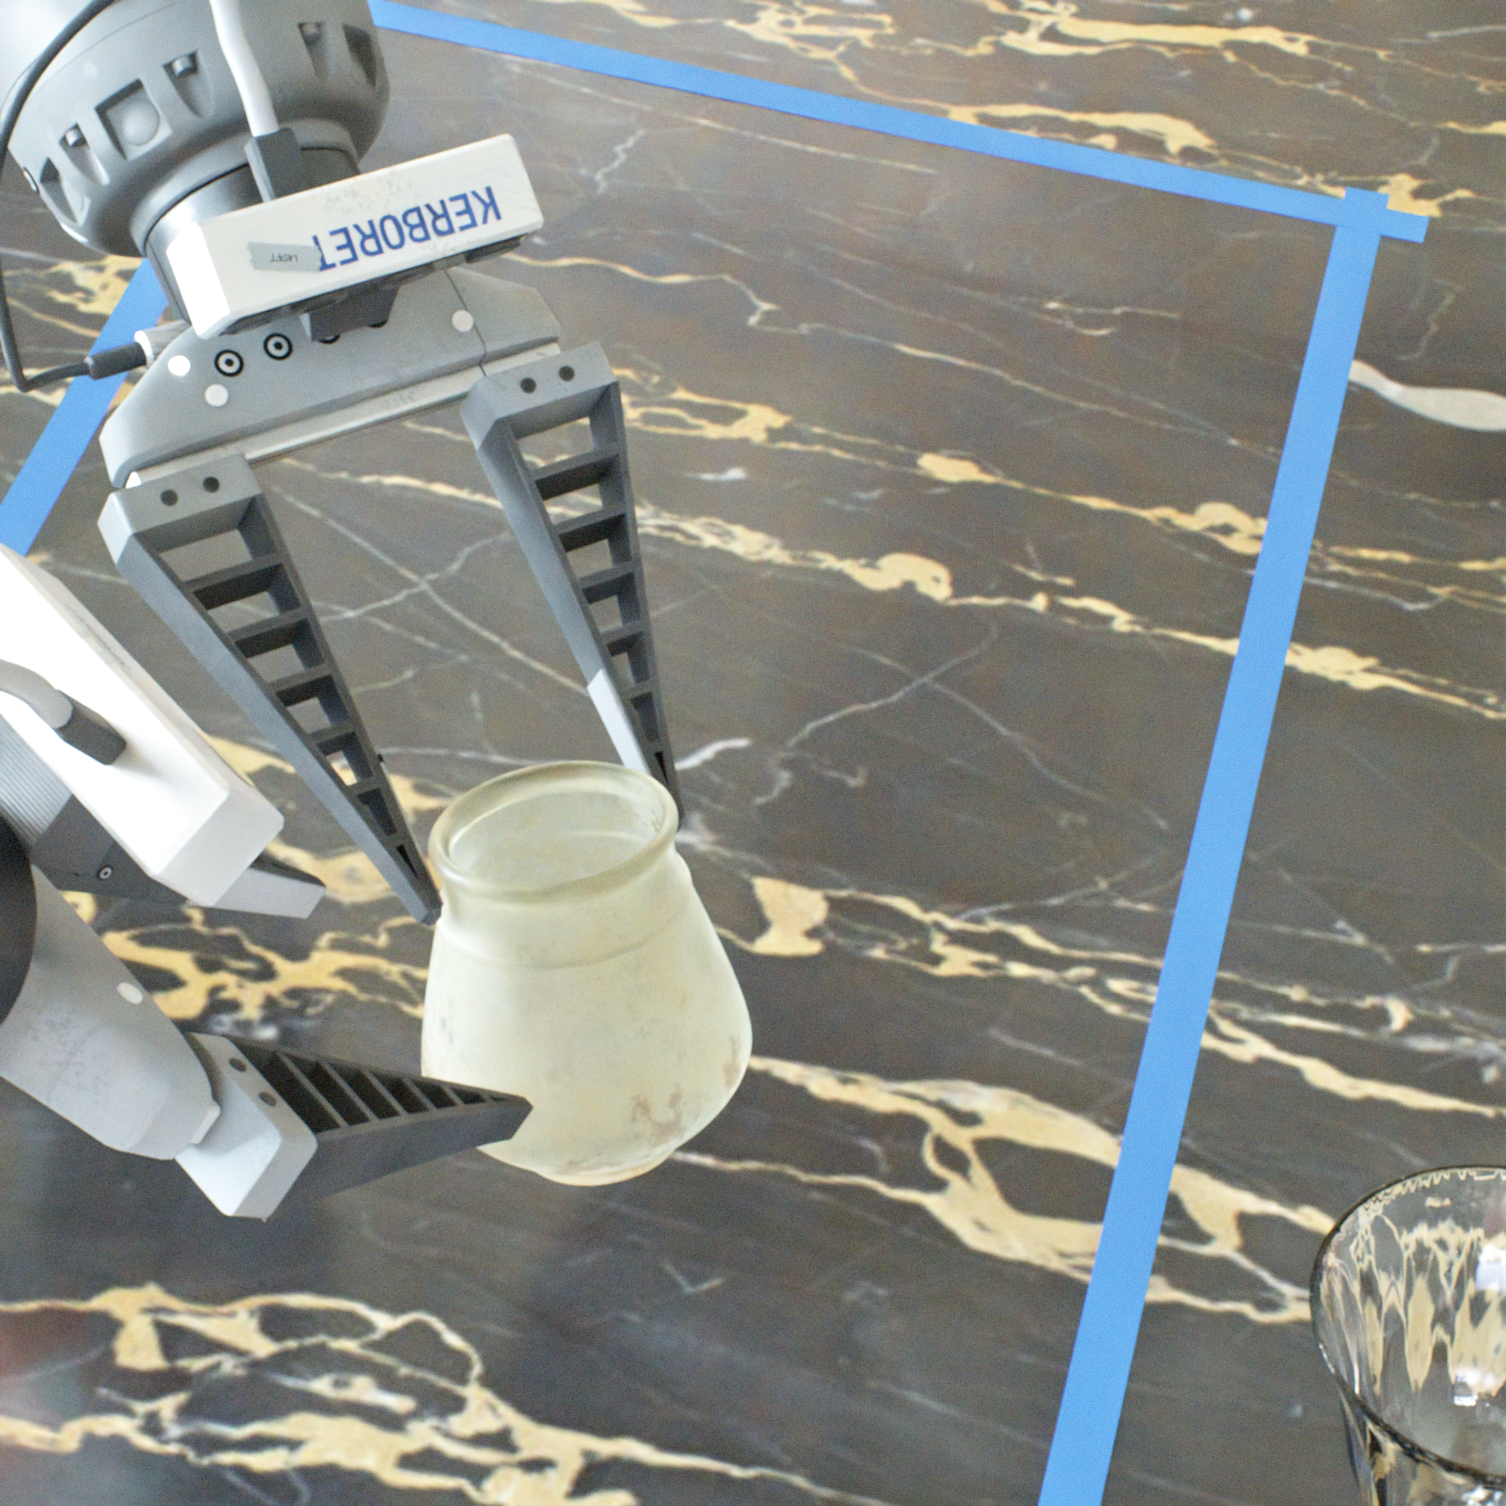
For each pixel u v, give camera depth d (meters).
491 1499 1.243
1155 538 1.562
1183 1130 1.359
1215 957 1.414
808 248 1.672
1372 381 1.634
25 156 1.153
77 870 0.937
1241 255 1.685
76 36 1.124
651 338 1.627
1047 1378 1.286
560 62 1.749
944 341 1.636
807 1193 1.331
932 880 1.431
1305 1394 1.288
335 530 1.538
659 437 1.586
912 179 1.708
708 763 1.465
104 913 1.398
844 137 1.725
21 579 0.936
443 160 1.103
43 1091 0.921
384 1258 1.303
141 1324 1.280
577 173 1.697
